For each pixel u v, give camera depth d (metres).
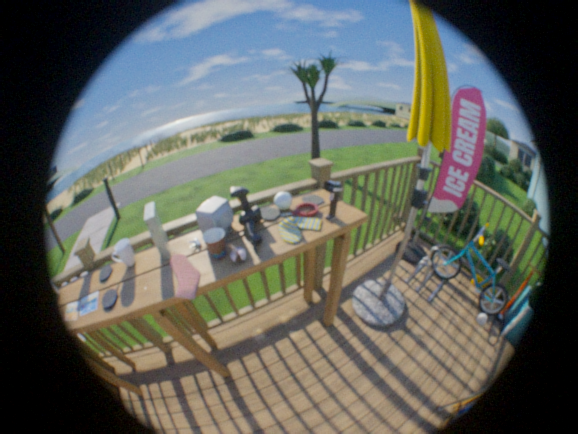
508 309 1.025
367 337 1.291
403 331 1.278
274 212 0.923
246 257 0.694
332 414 0.802
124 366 0.830
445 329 1.189
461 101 0.985
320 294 1.677
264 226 0.849
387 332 1.299
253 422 0.747
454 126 1.163
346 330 1.365
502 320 0.962
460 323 1.177
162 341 1.055
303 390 0.985
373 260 1.985
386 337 1.263
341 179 1.252
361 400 0.865
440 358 0.975
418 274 1.759
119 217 2.898
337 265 1.022
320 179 1.144
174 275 0.609
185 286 0.562
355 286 1.725
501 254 1.407
